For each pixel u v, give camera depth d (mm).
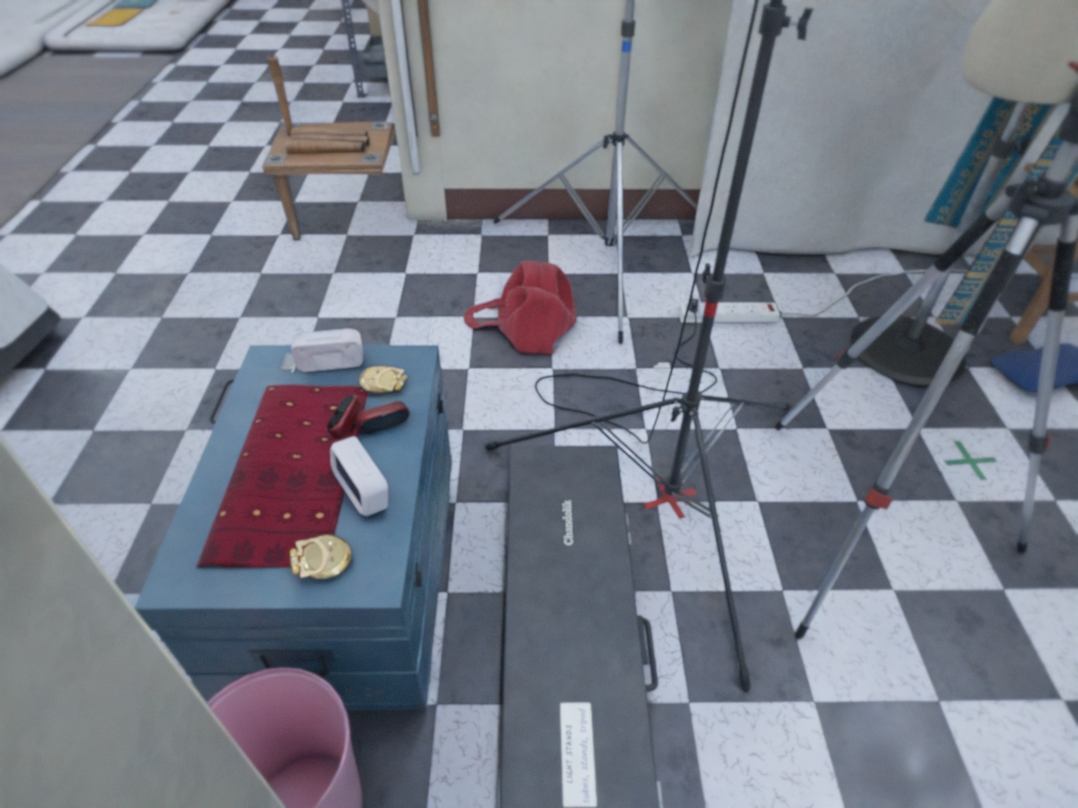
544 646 1298
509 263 2528
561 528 1485
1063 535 1712
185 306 2334
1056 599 1589
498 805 1161
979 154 1894
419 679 1272
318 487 1249
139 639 504
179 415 1977
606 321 2294
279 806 781
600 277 2471
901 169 2353
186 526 1191
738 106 2200
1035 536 1710
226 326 2261
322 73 3813
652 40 2299
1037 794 1302
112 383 2068
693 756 1345
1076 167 1656
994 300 1141
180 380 2079
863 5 1970
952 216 2019
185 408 1997
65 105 3473
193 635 1146
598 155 2568
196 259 2533
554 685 1247
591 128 2499
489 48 2311
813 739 1369
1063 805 1290
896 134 2246
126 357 2151
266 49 4071
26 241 2607
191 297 2370
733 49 2054
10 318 2017
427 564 1372
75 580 433
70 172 2991
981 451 1904
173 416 1975
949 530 1720
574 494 1549
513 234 2667
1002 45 1523
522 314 2144
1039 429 1405
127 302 2347
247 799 693
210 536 1169
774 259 2560
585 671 1265
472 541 1687
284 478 1261
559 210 2719
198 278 2448
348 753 1100
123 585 1596
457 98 2422
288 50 4062
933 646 1507
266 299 2365
